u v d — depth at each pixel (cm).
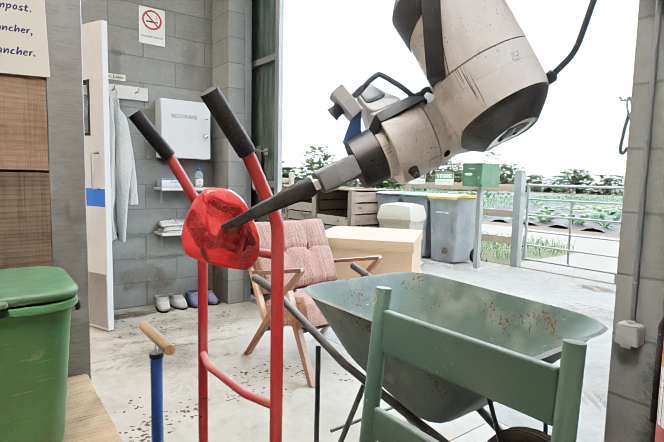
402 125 49.0
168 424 204.7
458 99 42.1
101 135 309.4
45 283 58.1
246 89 389.3
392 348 79.0
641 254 146.8
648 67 143.3
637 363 148.9
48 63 72.8
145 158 377.8
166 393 233.9
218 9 389.8
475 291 188.7
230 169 387.7
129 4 360.7
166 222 380.5
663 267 142.2
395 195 679.8
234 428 203.0
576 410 55.3
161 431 137.4
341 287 190.9
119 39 358.6
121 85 360.5
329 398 232.5
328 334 327.3
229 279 395.9
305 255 297.7
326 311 165.5
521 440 135.9
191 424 205.4
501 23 40.6
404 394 148.3
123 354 282.8
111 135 350.8
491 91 40.2
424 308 201.8
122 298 376.6
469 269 578.8
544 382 58.1
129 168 355.2
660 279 142.9
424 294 204.8
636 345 144.7
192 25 391.0
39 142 73.3
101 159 311.3
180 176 111.5
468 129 43.0
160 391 136.2
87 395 71.7
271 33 377.9
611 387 155.4
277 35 361.6
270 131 385.3
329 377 257.0
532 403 59.5
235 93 384.4
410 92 49.9
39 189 73.8
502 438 141.2
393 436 77.4
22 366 53.5
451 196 600.4
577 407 55.3
